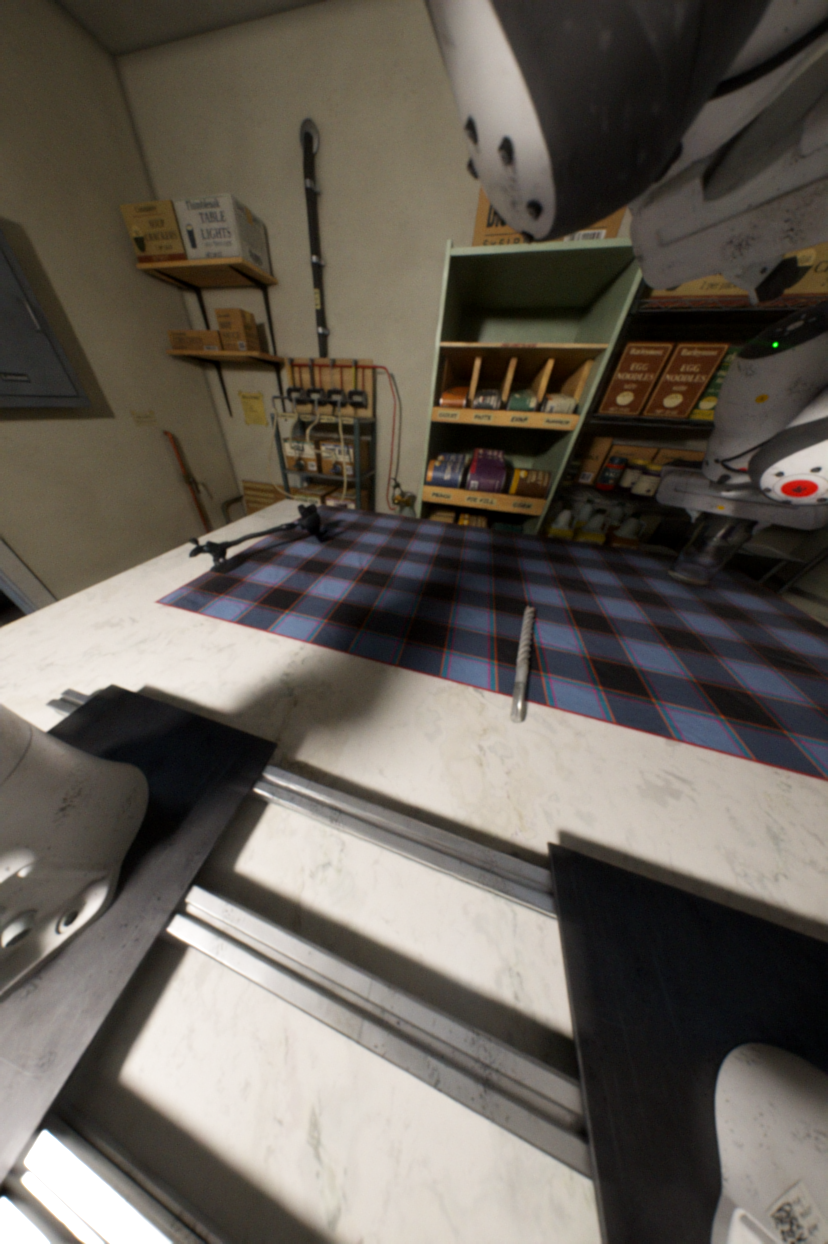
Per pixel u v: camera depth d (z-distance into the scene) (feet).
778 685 1.650
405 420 6.087
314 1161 0.567
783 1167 0.477
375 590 2.286
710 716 1.456
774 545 5.548
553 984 0.755
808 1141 0.479
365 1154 0.574
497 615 2.084
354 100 3.938
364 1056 0.660
